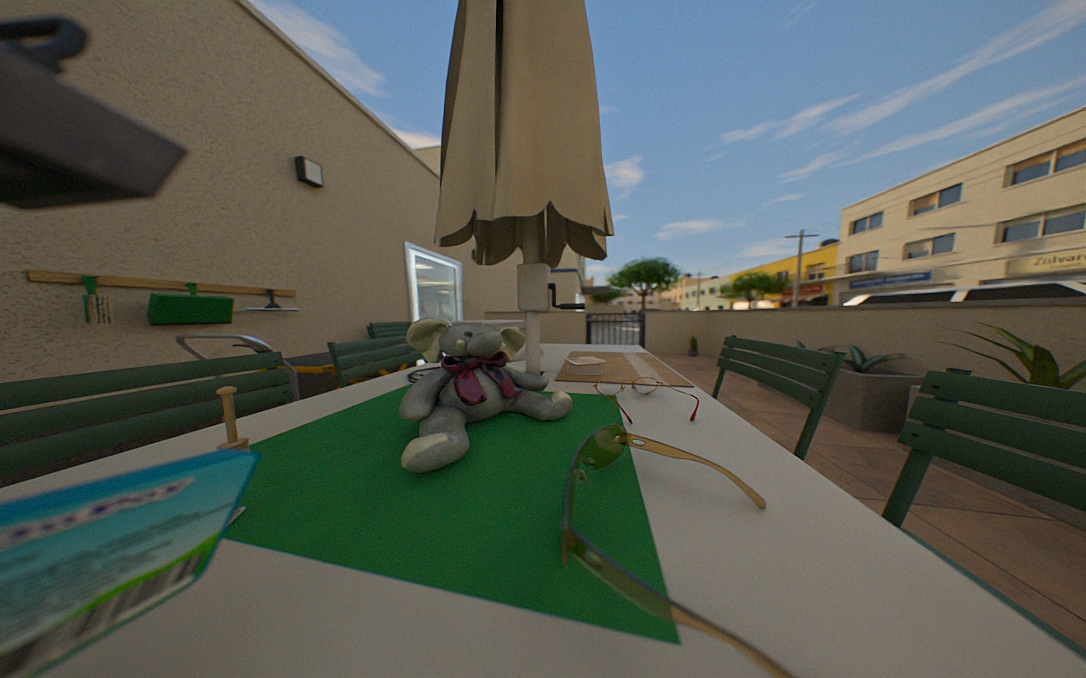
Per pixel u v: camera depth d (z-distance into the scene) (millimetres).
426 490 201
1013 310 1046
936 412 380
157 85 1141
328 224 1876
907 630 111
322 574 137
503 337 437
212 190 1306
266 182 1521
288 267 1632
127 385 443
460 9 483
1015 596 559
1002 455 321
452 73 492
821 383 550
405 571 138
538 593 127
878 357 1466
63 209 941
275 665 101
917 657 102
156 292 1141
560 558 145
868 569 138
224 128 1348
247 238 1439
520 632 111
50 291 919
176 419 484
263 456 252
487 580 133
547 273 554
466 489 202
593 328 10947
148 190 75
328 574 137
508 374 393
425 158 8697
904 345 1413
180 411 490
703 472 222
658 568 139
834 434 1306
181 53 1207
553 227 742
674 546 152
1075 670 98
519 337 438
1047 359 832
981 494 871
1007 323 1061
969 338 1168
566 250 8081
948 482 933
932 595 125
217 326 1326
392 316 2475
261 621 116
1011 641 107
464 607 121
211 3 1300
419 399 285
